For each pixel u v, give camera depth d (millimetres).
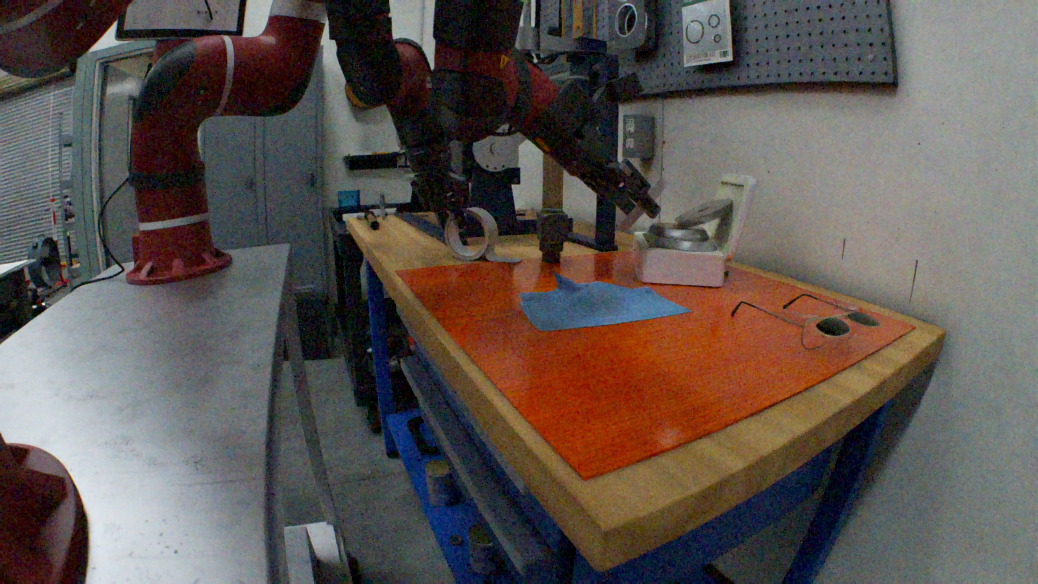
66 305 450
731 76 821
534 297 620
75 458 176
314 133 2510
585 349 455
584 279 722
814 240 731
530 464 304
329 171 3023
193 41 507
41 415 203
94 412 229
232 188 2373
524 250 958
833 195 680
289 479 1500
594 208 1376
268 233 2537
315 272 2720
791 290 678
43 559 90
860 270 647
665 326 519
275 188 2492
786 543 790
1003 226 388
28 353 290
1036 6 236
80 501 143
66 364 287
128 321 411
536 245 1015
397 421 1605
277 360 382
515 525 418
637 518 233
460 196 781
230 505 181
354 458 1679
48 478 133
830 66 611
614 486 258
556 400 356
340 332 2317
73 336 350
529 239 1089
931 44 434
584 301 570
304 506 1372
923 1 417
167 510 165
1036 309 342
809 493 583
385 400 1636
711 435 306
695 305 597
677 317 550
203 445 224
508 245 1010
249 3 2430
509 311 567
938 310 511
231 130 2282
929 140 487
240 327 417
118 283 572
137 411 244
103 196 2369
